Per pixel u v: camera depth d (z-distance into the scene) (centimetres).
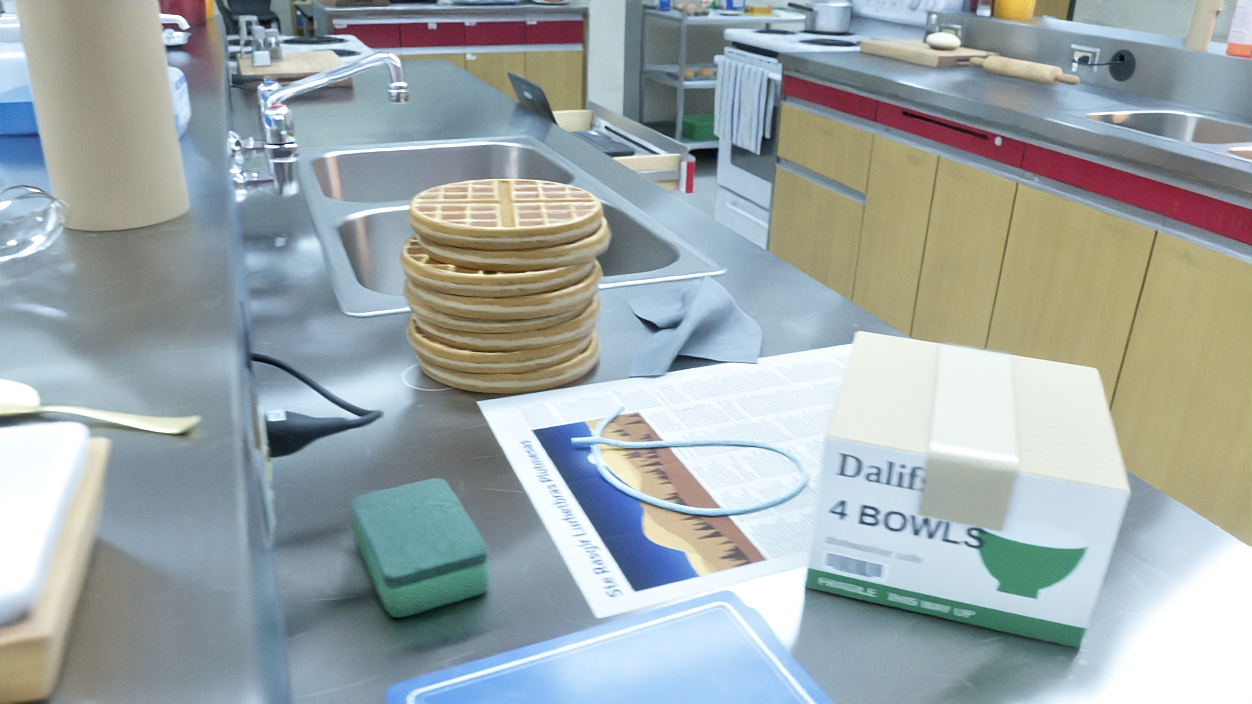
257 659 31.8
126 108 72.1
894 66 303.3
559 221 79.9
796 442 75.9
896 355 64.7
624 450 74.0
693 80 515.4
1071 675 52.1
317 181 149.1
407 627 54.6
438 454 72.7
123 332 56.4
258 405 58.6
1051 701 50.3
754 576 59.9
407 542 56.9
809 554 57.9
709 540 63.3
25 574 27.7
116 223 74.7
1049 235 229.8
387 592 54.5
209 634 32.6
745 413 80.2
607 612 56.4
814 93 316.5
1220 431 192.7
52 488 31.9
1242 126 227.7
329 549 61.2
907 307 285.9
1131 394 213.0
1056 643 54.6
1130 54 268.1
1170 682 51.6
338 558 60.4
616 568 60.3
